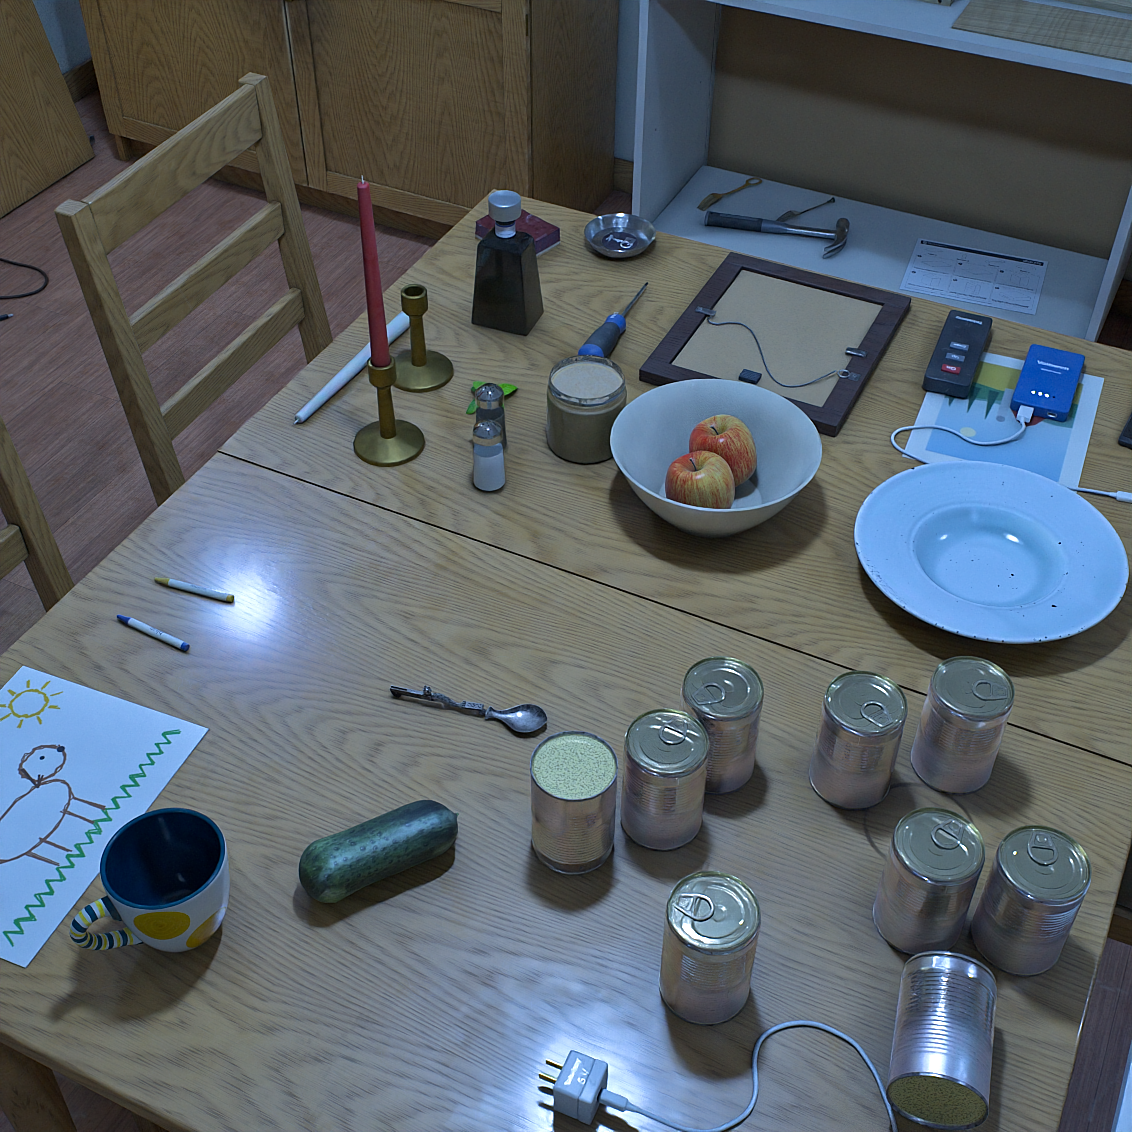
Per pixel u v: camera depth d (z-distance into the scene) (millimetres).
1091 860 1305
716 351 1845
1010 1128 1126
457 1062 1163
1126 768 1381
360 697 1440
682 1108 1136
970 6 2735
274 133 2021
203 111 3519
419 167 3329
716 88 3374
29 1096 1561
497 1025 1186
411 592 1547
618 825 1330
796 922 1257
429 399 1792
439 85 3164
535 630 1508
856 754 1290
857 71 3202
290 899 1271
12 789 1355
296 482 1677
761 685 1309
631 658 1480
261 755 1387
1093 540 1552
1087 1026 2020
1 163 3530
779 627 1513
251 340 2086
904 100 3194
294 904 1268
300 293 2169
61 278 3370
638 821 1293
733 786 1352
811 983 1215
